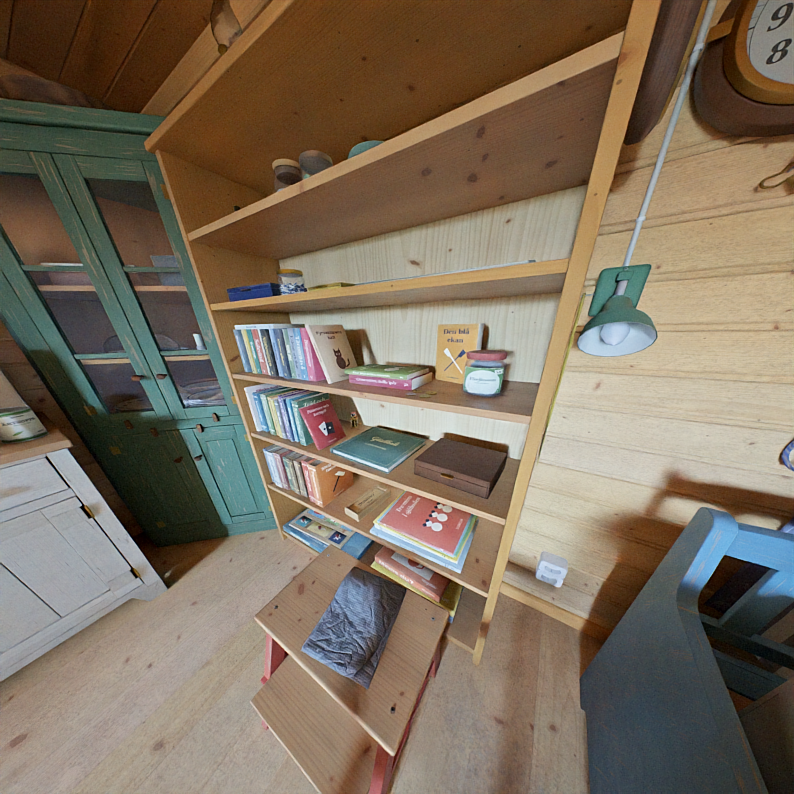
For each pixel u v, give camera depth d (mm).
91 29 665
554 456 663
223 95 462
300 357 676
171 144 581
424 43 385
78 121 594
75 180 645
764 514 496
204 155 620
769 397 436
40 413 912
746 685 438
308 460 861
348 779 460
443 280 382
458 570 654
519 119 298
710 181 384
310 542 1066
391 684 452
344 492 987
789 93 296
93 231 691
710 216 398
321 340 635
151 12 636
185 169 640
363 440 811
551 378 354
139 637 834
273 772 574
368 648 491
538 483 715
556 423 629
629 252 448
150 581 929
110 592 839
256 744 613
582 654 764
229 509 1172
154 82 810
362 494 923
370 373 599
